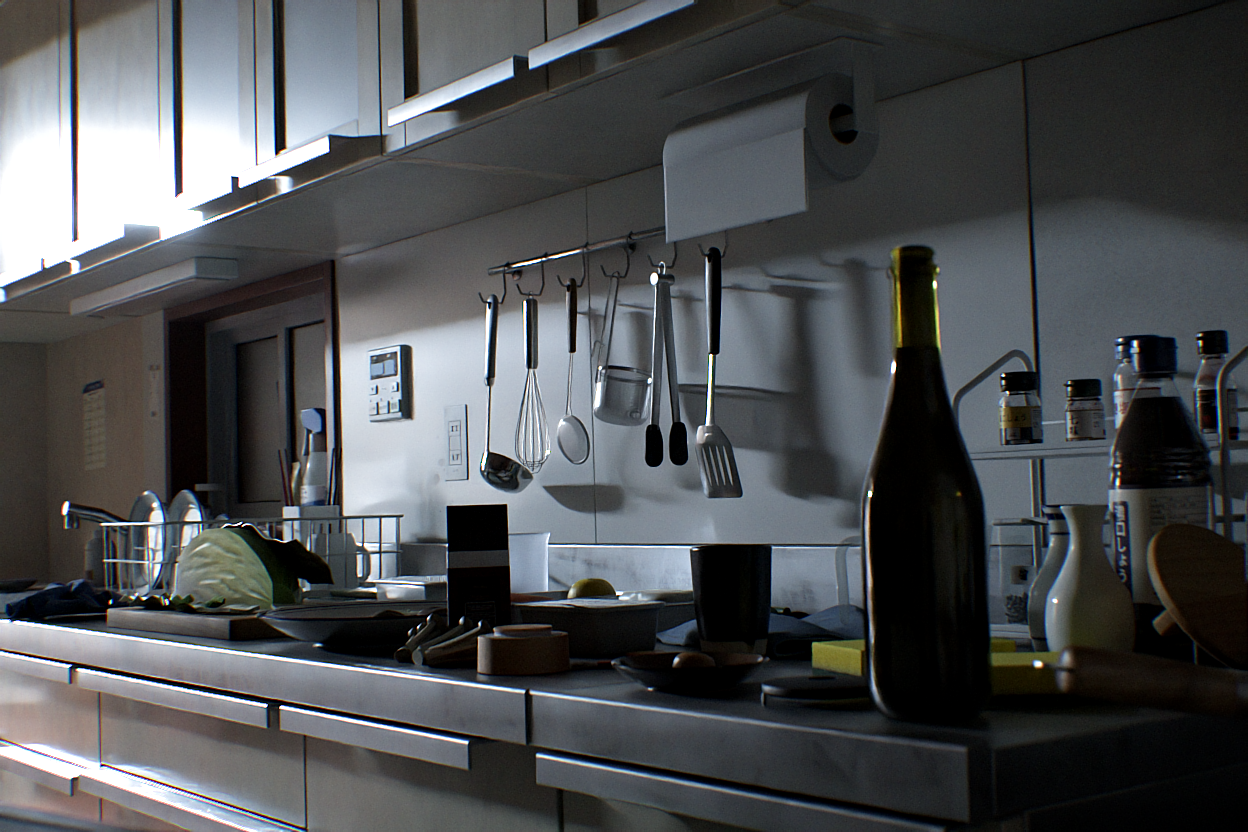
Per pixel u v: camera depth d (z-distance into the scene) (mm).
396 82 2062
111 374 3853
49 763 2238
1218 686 872
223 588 2137
